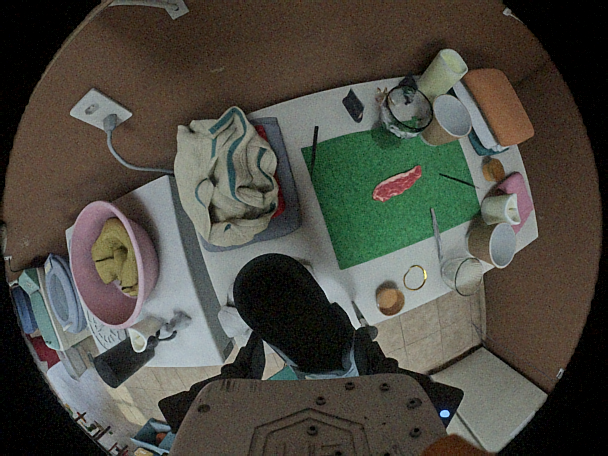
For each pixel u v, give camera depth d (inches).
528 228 18.32
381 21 11.14
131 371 16.12
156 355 21.37
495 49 13.11
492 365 38.95
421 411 2.21
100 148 14.21
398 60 16.54
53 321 24.80
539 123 20.19
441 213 18.69
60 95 6.26
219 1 7.15
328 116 19.22
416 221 18.77
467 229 18.73
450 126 16.99
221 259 19.58
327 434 2.10
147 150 18.89
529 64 13.78
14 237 12.71
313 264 19.29
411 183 18.38
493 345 45.31
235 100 17.34
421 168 18.75
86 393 58.56
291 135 19.35
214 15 8.02
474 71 14.12
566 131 14.05
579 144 11.44
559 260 21.86
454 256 18.79
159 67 10.04
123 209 21.46
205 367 55.10
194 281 21.70
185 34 8.52
